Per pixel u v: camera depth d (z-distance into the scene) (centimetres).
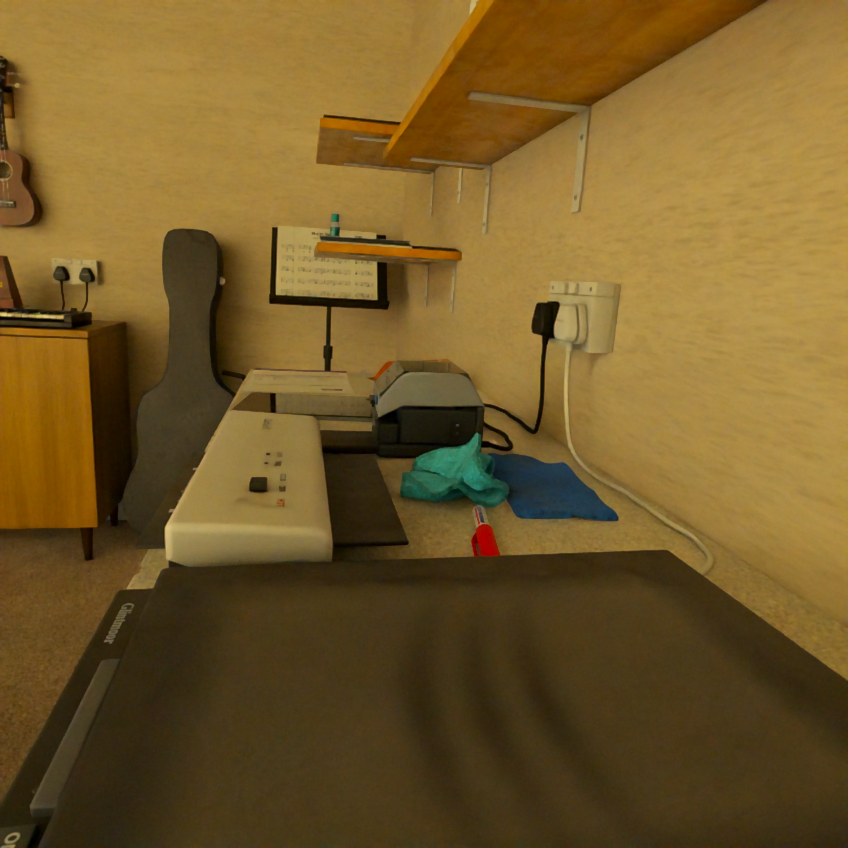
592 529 58.6
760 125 52.8
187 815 19.7
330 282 213.1
